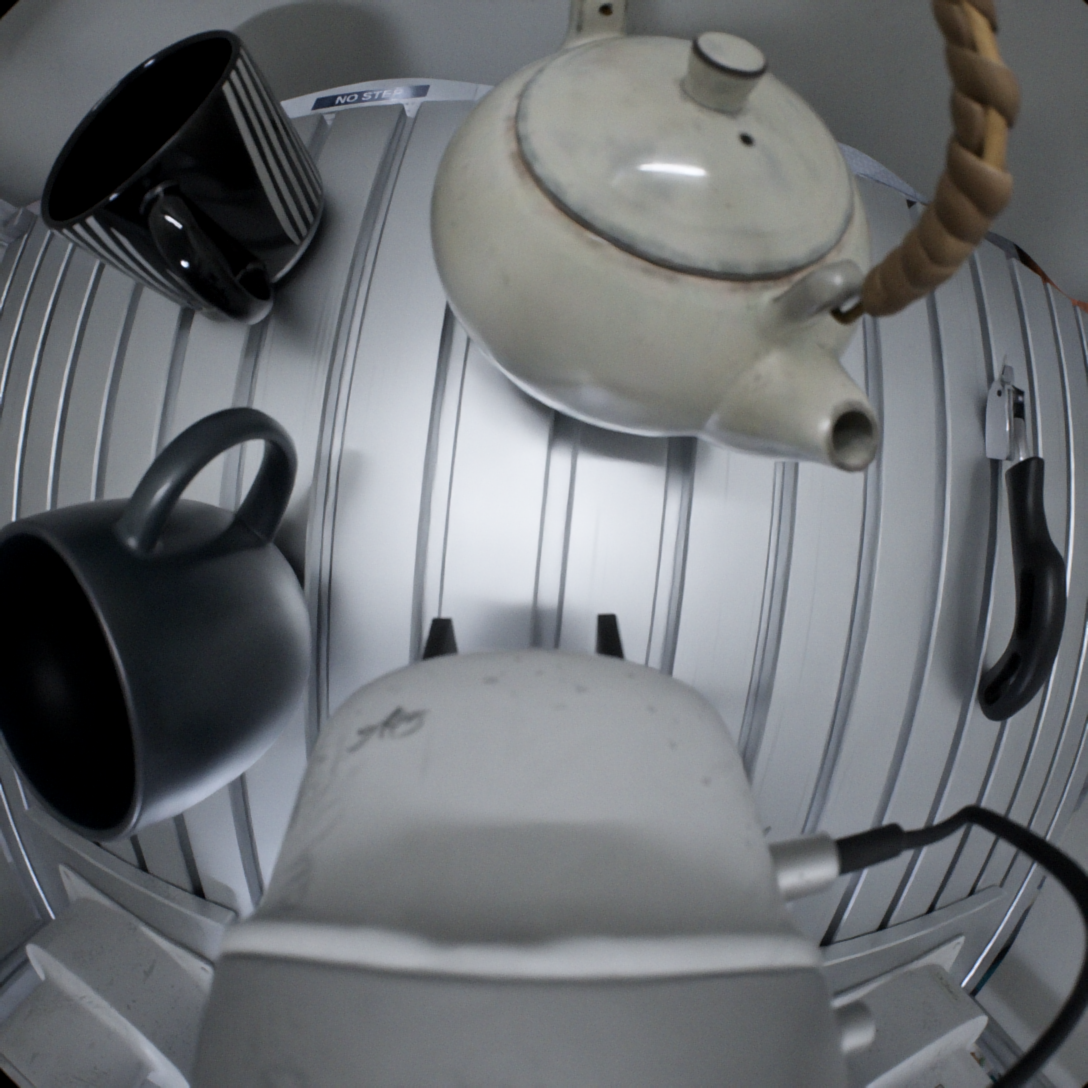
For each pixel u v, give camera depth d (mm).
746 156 76
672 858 50
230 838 191
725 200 80
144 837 190
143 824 82
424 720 67
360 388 186
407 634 190
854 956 187
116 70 94
